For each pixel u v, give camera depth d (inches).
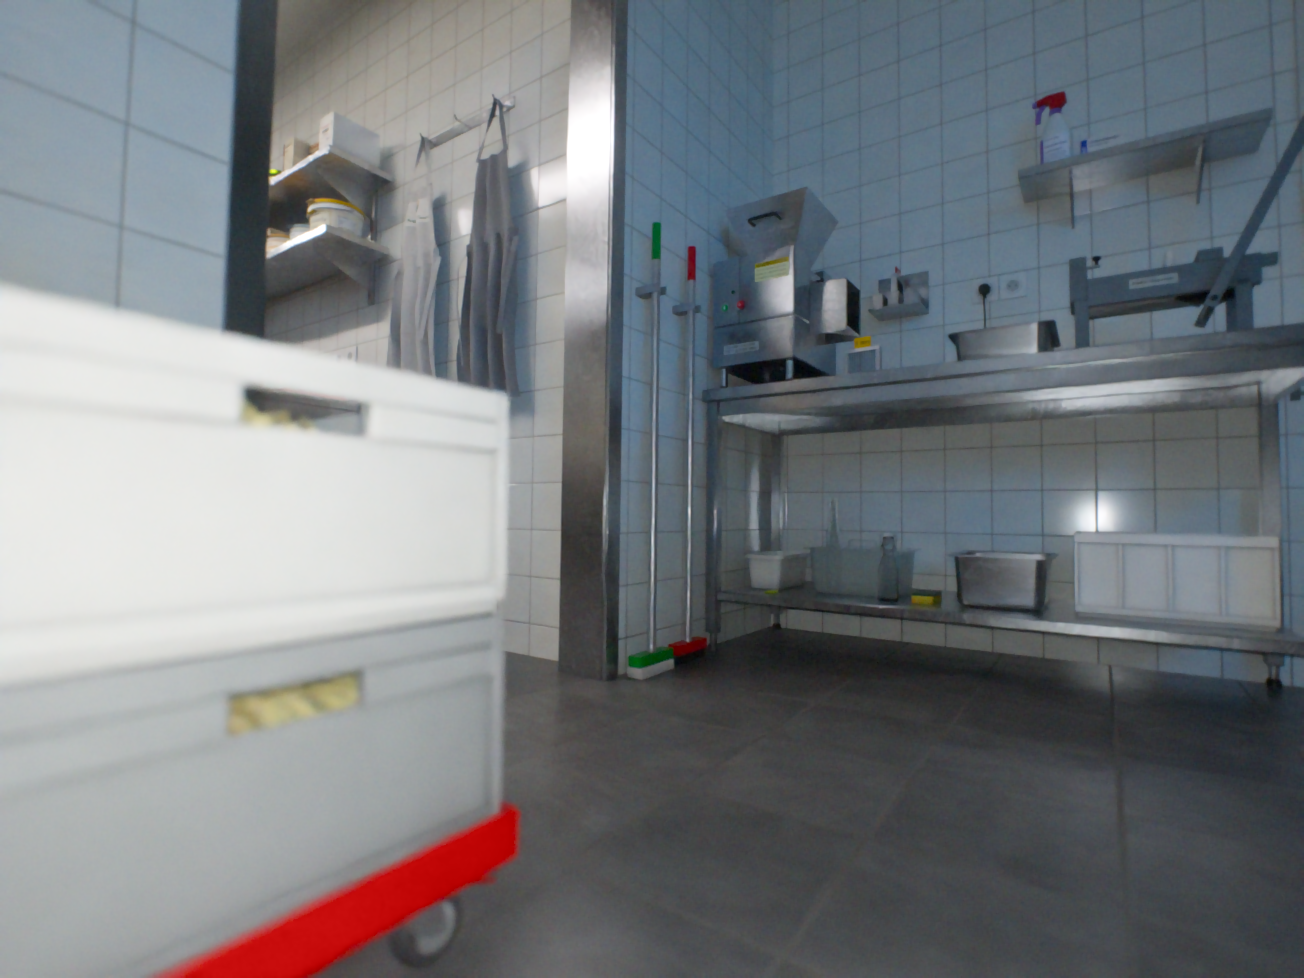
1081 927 28.01
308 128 118.86
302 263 104.45
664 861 33.22
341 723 20.29
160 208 36.99
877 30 98.70
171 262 37.42
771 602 80.49
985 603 71.60
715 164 91.64
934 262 92.72
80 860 14.98
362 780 20.84
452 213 93.44
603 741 50.74
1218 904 29.69
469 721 24.42
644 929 27.70
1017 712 59.43
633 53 75.59
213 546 17.44
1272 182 58.63
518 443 83.70
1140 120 79.41
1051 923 28.30
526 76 85.70
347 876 20.09
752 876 31.91
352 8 111.86
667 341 80.81
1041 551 83.77
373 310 104.02
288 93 124.01
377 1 107.37
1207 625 60.49
